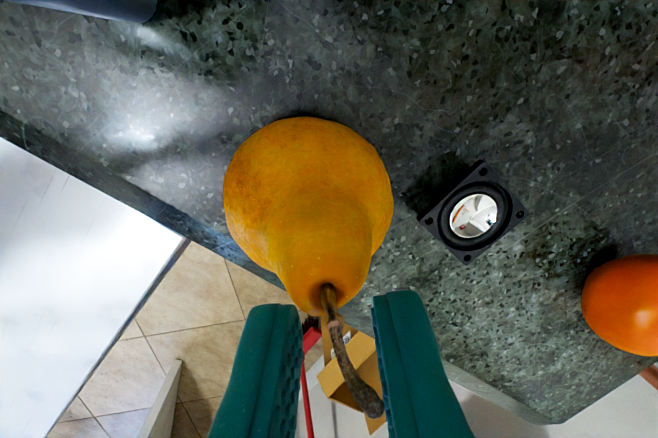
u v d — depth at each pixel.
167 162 0.158
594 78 0.153
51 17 0.130
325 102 0.151
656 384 0.467
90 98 0.144
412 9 0.136
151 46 0.136
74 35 0.133
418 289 0.204
